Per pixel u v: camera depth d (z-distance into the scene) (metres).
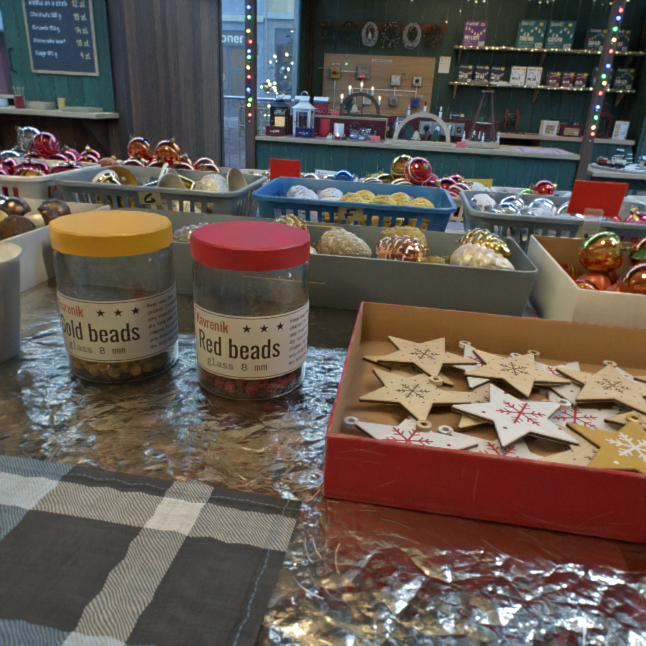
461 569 0.221
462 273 0.458
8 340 0.366
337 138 3.910
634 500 0.232
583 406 0.340
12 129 4.387
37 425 0.300
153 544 0.224
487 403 0.316
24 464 0.268
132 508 0.243
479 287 0.461
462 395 0.334
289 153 3.938
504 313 0.468
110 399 0.329
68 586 0.204
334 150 3.881
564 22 5.102
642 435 0.292
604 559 0.230
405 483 0.247
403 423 0.301
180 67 5.071
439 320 0.403
